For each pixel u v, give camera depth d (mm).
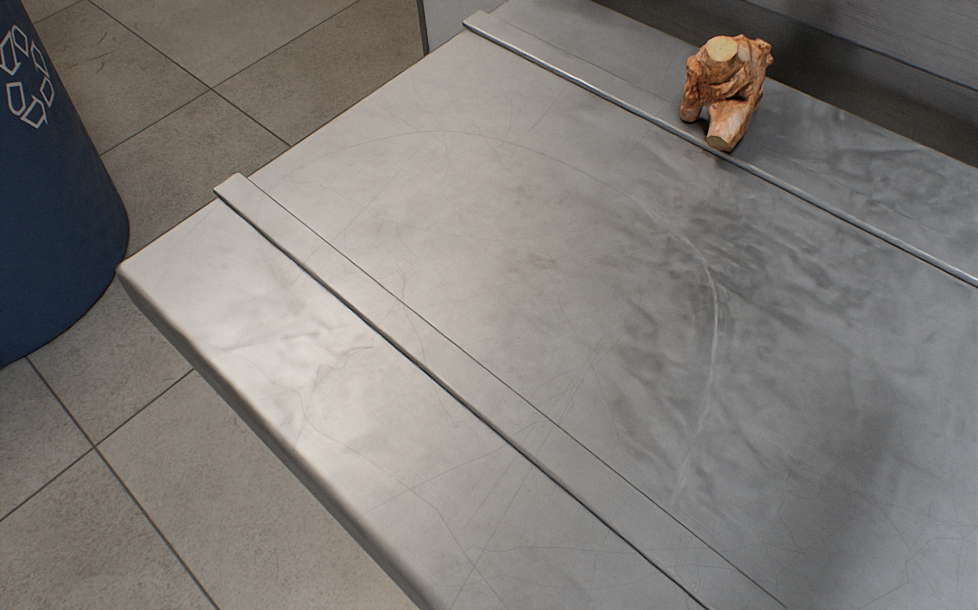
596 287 270
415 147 323
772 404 236
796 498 217
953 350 245
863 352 246
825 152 306
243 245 293
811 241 277
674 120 319
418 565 212
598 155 313
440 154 320
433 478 228
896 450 224
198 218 304
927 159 300
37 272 1287
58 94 1297
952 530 209
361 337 262
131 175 1659
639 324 259
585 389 244
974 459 221
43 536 1148
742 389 240
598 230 287
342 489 227
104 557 1121
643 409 238
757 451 227
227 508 1158
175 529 1141
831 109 322
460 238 289
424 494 225
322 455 235
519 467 228
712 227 284
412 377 251
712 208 290
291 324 268
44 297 1318
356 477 229
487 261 281
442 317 266
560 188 302
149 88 1858
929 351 245
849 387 238
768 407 236
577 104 335
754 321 256
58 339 1384
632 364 249
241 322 270
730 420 234
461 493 224
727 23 371
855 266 269
